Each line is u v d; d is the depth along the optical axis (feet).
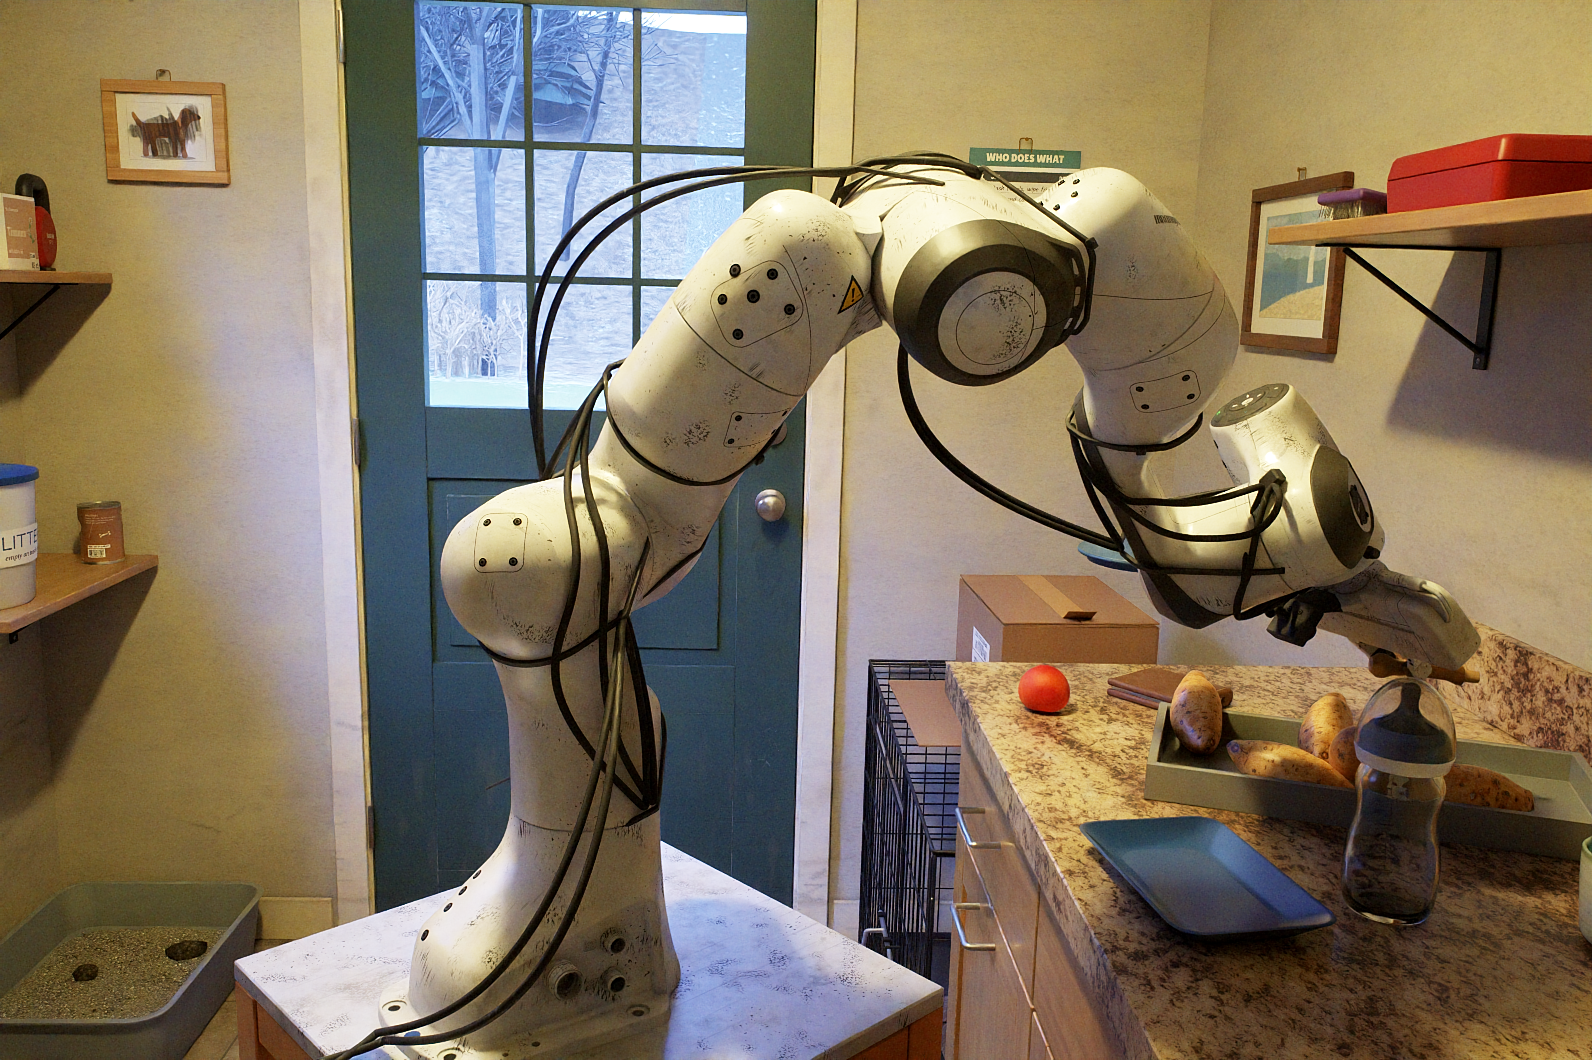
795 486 8.434
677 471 2.787
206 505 8.287
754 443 2.803
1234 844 3.501
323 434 8.189
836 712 8.727
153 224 7.952
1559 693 4.361
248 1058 3.261
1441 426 5.257
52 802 8.580
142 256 7.985
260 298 8.062
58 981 7.868
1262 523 3.192
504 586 2.643
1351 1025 2.739
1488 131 4.961
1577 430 4.399
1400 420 5.587
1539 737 4.466
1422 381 5.411
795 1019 3.068
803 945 3.417
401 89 7.874
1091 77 8.028
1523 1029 2.741
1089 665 5.385
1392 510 5.642
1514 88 4.797
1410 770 3.088
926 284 2.495
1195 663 8.049
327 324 8.064
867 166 2.821
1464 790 3.711
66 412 8.141
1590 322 4.341
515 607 2.655
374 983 3.175
